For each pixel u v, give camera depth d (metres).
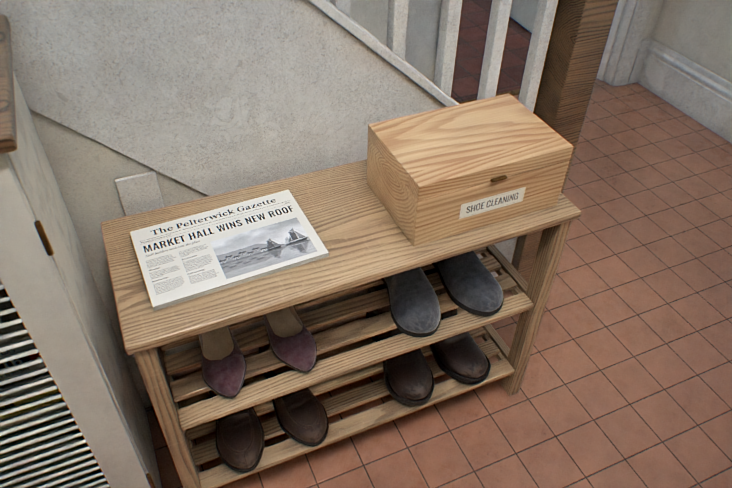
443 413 1.500
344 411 1.499
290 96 1.137
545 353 1.639
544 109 1.447
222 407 1.121
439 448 1.432
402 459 1.410
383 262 1.045
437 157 1.047
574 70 1.346
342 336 1.246
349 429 1.351
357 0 1.998
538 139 1.094
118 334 1.339
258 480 1.367
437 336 1.251
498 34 1.242
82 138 1.036
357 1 2.000
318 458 1.408
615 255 1.923
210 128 1.112
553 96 1.405
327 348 1.226
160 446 1.423
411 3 2.084
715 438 1.463
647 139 2.414
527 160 1.053
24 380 1.036
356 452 1.421
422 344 1.239
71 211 1.111
